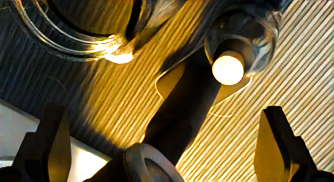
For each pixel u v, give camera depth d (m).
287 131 0.164
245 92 0.336
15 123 0.405
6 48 0.385
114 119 0.382
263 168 0.178
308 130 0.334
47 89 0.390
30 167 0.147
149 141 0.239
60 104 0.177
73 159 0.402
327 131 0.330
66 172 0.182
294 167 0.148
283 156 0.153
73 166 0.405
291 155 0.152
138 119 0.375
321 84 0.317
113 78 0.365
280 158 0.155
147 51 0.346
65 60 0.372
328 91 0.318
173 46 0.338
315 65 0.313
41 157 0.148
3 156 0.426
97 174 0.186
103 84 0.371
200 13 0.322
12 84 0.399
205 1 0.317
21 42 0.378
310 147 0.339
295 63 0.316
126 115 0.377
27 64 0.385
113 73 0.364
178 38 0.335
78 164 0.402
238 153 0.360
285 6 0.302
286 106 0.331
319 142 0.335
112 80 0.367
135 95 0.366
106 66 0.363
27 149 0.164
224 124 0.353
